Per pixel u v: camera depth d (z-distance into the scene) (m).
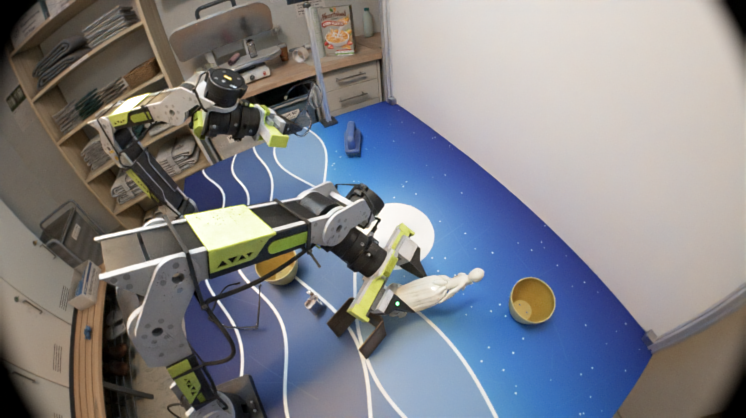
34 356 0.407
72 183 1.263
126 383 0.962
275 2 1.408
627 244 0.418
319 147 0.948
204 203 0.800
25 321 0.441
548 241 0.609
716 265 0.212
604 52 0.319
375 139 0.954
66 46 0.615
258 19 1.214
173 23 1.141
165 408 0.914
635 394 0.607
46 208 1.077
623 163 0.379
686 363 0.389
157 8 1.009
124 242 0.160
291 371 0.453
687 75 0.192
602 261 0.497
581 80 0.394
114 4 0.797
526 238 0.623
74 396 0.525
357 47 1.593
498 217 0.677
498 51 0.547
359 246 0.401
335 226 0.337
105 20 0.695
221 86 0.324
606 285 0.498
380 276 0.396
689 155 0.239
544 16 0.389
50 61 0.577
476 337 0.477
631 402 0.624
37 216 0.955
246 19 1.169
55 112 0.814
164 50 1.099
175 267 0.171
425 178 0.797
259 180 0.851
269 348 0.486
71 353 0.674
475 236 0.643
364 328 0.512
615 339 0.406
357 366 0.459
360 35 1.870
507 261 0.586
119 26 0.784
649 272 0.372
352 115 1.092
